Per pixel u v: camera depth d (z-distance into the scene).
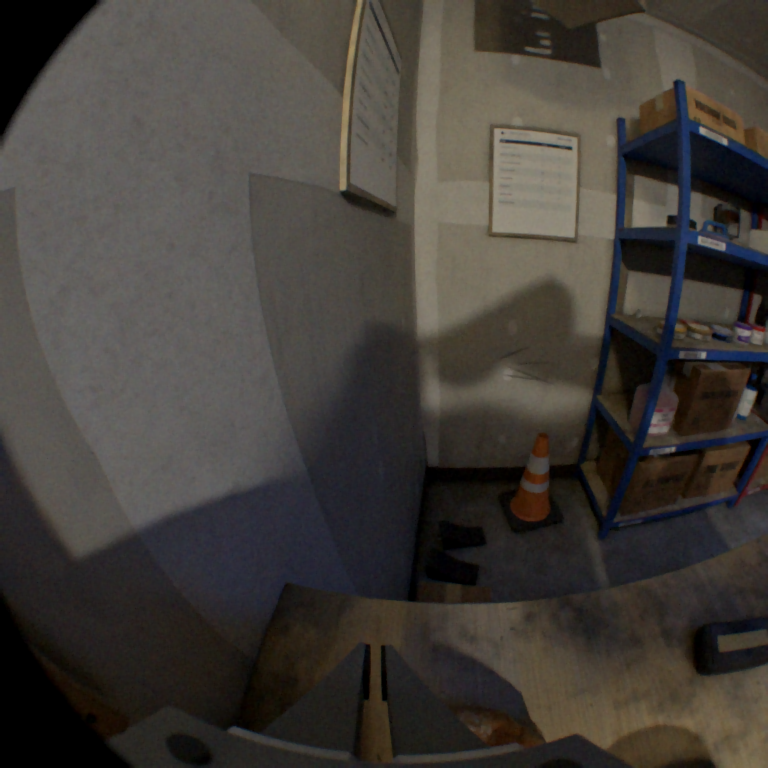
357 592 0.449
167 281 0.131
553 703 0.146
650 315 1.292
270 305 0.263
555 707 0.142
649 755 0.077
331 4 0.193
